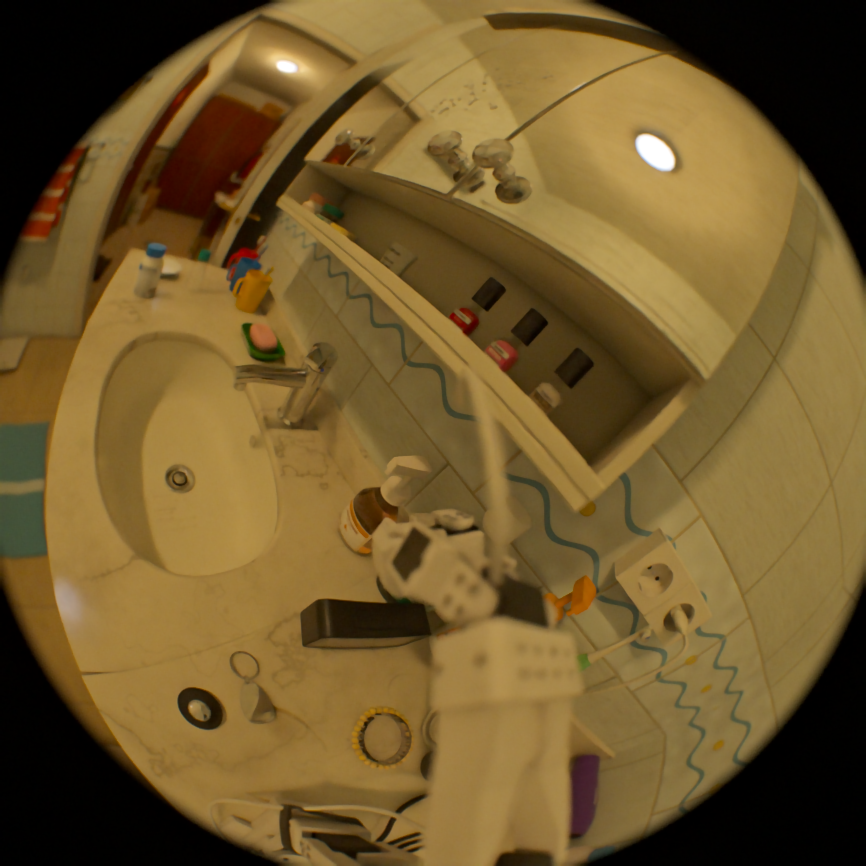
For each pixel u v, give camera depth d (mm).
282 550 290
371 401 440
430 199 227
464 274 342
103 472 199
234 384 330
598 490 151
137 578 138
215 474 427
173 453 380
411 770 148
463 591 95
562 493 163
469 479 354
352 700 199
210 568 308
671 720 154
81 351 174
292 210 359
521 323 231
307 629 213
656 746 136
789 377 129
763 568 140
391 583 148
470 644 74
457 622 87
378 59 293
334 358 403
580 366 207
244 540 381
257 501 414
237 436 470
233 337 488
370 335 442
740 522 173
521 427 177
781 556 123
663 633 185
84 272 443
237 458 463
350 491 441
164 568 247
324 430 479
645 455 244
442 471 375
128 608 111
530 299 298
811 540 88
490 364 187
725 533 183
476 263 332
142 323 308
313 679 196
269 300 623
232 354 454
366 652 257
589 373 268
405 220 394
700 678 155
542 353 295
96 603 82
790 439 132
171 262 444
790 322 116
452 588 101
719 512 191
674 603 184
